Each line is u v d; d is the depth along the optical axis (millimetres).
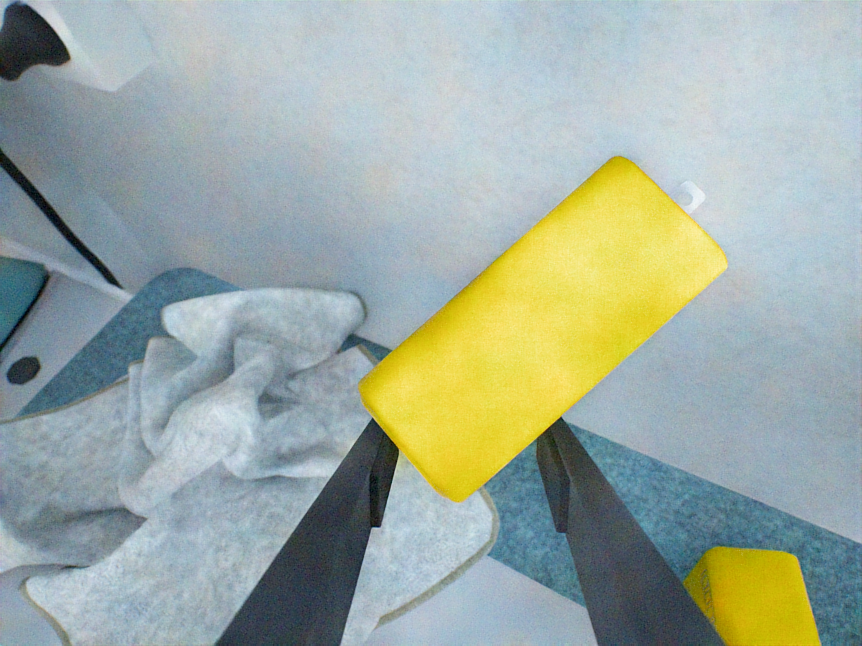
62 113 508
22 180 362
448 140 299
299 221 444
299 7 280
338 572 82
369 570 258
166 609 278
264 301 351
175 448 267
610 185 111
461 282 396
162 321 370
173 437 273
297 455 290
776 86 200
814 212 228
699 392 357
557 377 108
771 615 195
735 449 385
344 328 353
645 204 110
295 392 331
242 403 265
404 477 300
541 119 260
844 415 308
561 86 242
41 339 436
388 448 121
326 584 75
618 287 108
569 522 106
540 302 110
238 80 347
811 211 228
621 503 95
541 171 283
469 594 266
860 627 240
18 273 434
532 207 306
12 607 292
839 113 196
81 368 380
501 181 302
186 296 405
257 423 265
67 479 327
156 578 285
